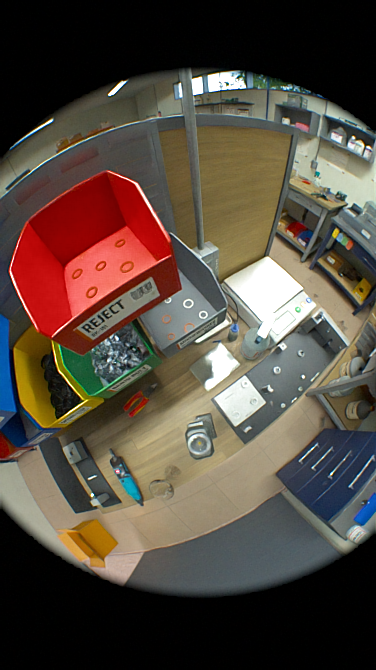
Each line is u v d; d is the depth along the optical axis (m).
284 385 0.580
